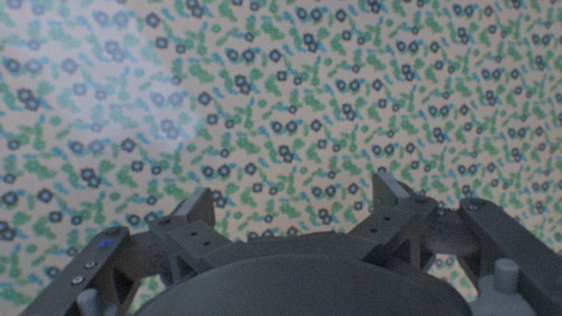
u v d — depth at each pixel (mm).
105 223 344
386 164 416
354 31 388
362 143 405
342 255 80
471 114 439
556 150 479
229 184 371
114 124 337
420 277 82
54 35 317
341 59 388
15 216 324
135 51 335
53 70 320
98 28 325
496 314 76
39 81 318
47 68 318
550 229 491
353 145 402
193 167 360
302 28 373
